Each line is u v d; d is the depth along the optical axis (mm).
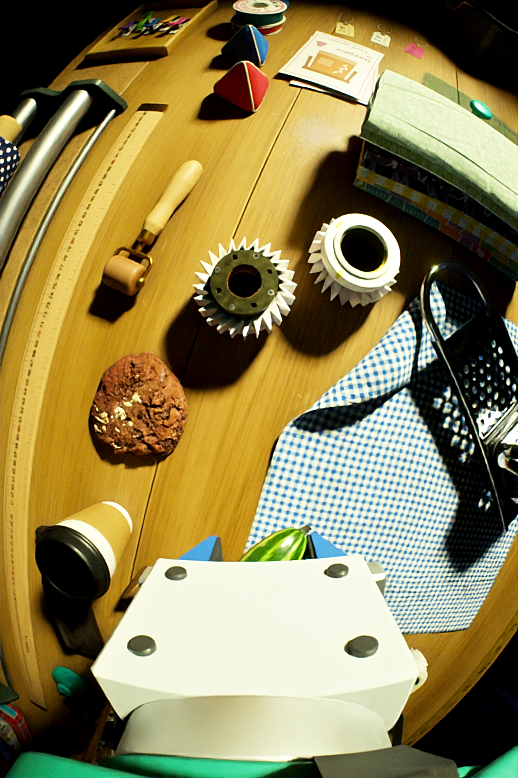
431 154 201
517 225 216
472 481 300
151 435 274
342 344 293
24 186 232
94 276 285
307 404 293
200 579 80
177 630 57
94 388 287
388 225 293
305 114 288
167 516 291
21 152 277
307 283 291
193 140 285
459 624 304
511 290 299
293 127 288
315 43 276
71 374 286
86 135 280
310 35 286
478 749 570
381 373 270
